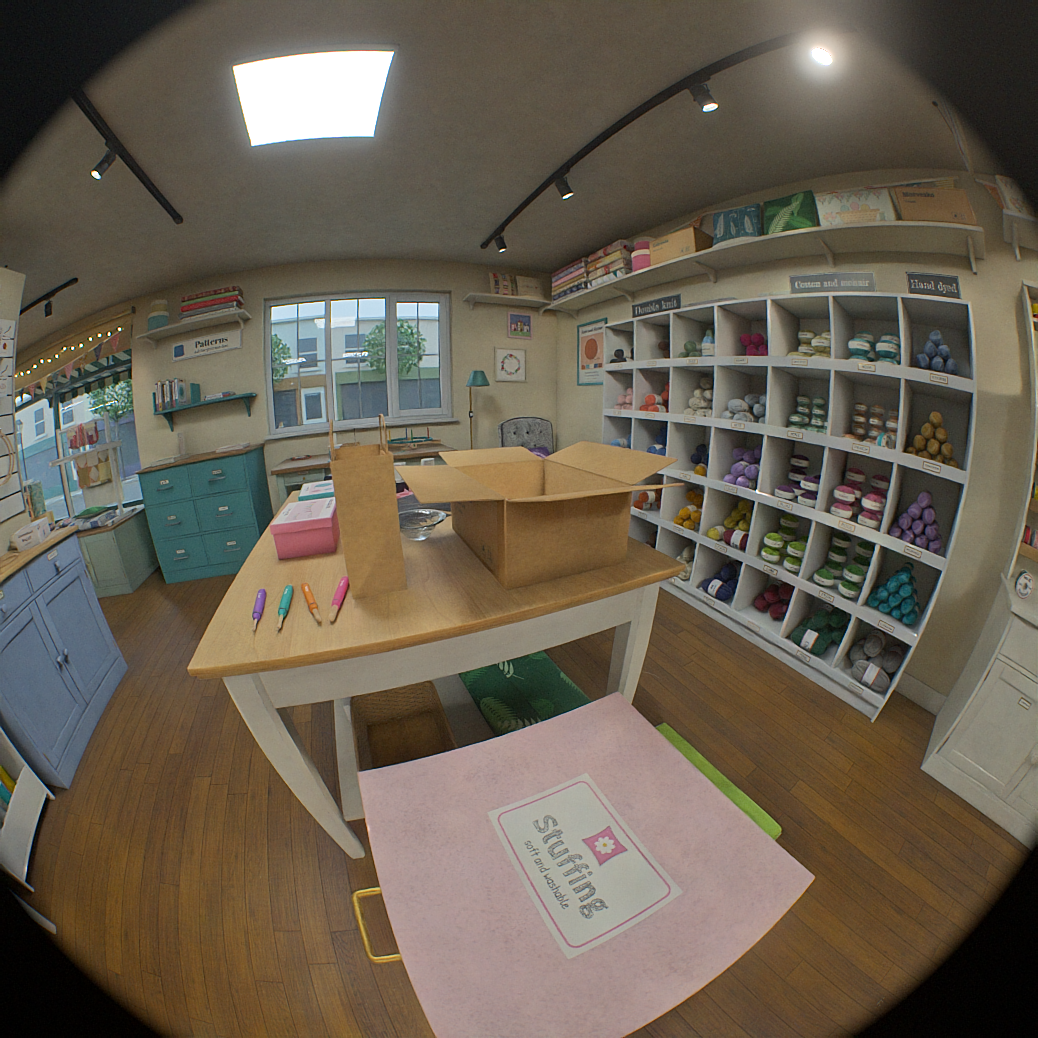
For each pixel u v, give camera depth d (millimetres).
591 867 298
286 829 723
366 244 2206
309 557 761
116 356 2205
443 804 389
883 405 1001
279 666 439
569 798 396
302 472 2332
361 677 530
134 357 1851
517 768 448
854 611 1032
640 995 132
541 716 902
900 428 778
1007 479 462
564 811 378
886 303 713
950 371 554
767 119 580
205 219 1171
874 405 1005
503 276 2885
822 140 529
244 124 572
